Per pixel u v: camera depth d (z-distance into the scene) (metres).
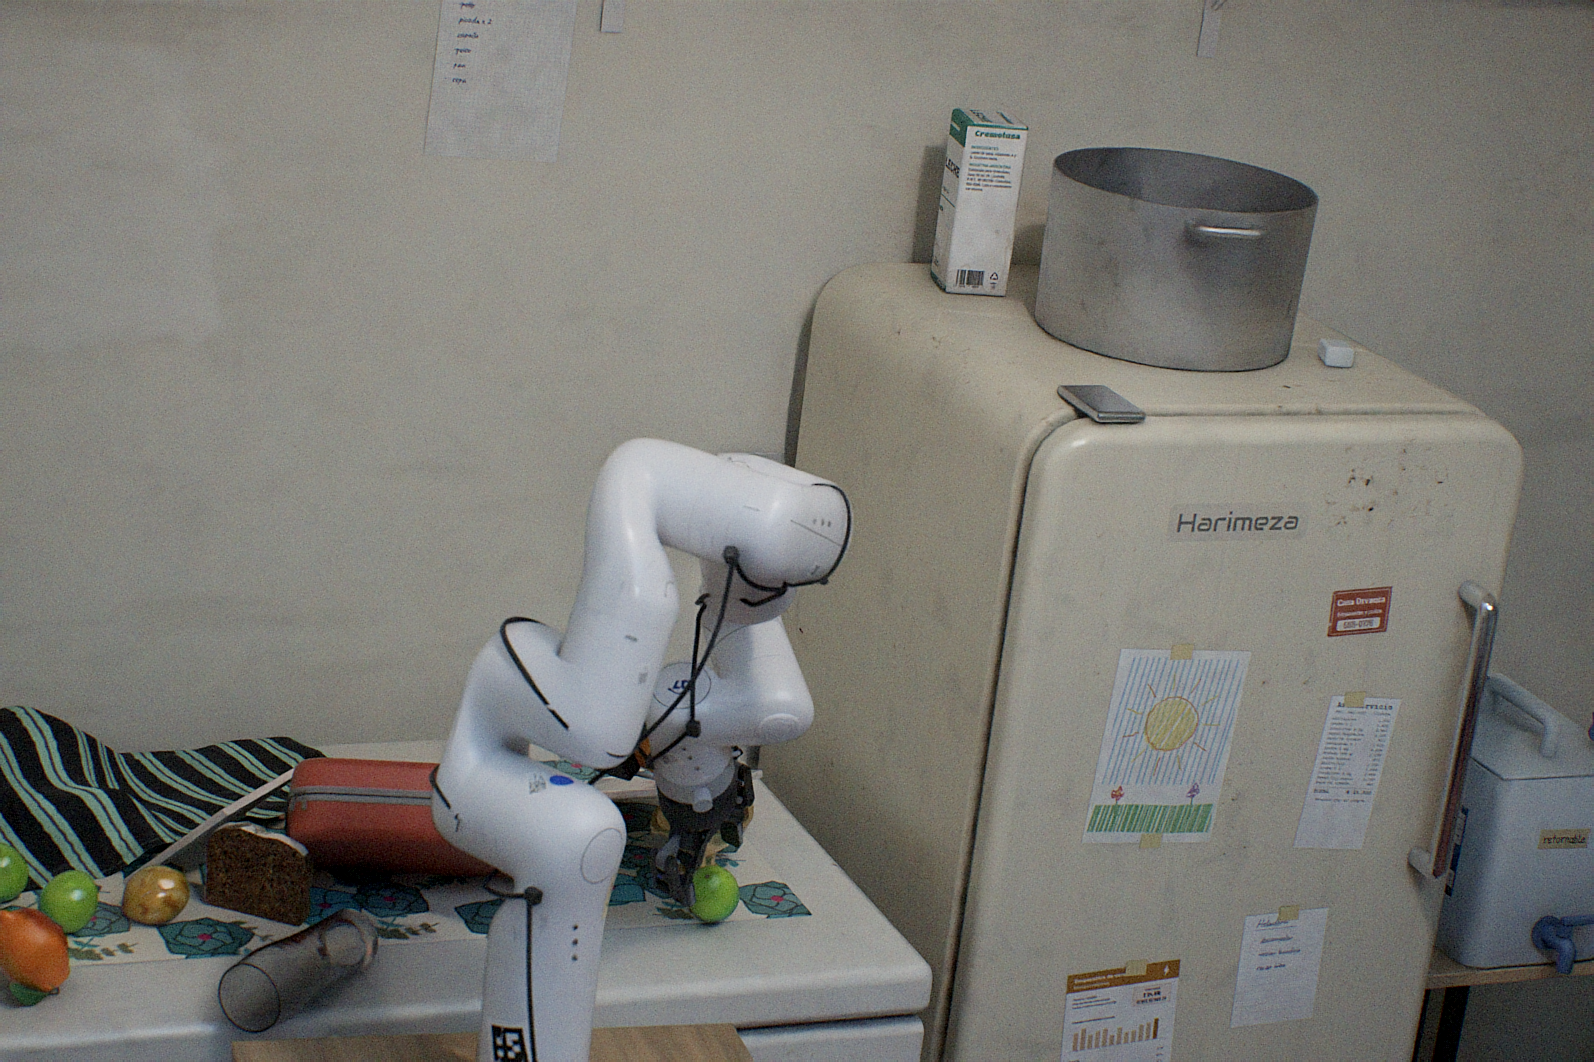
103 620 3.594
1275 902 3.504
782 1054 3.266
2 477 3.499
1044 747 3.328
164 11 3.400
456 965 3.182
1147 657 3.338
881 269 3.713
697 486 2.772
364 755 3.629
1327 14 3.914
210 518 3.601
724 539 2.762
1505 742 3.850
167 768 3.523
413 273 3.595
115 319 3.488
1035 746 3.323
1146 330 3.444
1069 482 3.235
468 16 3.521
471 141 3.568
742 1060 3.020
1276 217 3.426
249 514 3.617
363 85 3.505
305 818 3.185
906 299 3.611
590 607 2.744
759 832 3.557
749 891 3.411
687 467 2.783
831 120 3.720
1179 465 3.276
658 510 2.782
